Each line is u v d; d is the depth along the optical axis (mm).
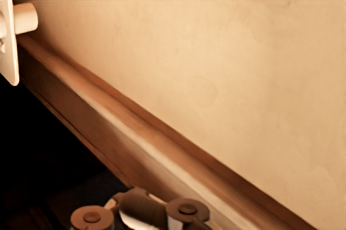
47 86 864
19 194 1671
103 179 1812
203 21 441
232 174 456
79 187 1780
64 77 749
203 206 140
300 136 364
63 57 796
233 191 448
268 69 379
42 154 1651
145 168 592
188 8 457
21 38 926
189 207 140
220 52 430
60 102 821
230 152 451
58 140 1662
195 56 466
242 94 416
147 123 584
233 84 424
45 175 1707
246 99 412
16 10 680
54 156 1688
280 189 398
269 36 370
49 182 1736
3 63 737
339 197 341
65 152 1710
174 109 525
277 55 367
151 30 529
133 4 550
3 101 1441
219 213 466
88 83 708
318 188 358
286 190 392
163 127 556
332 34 315
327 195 351
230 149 450
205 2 432
